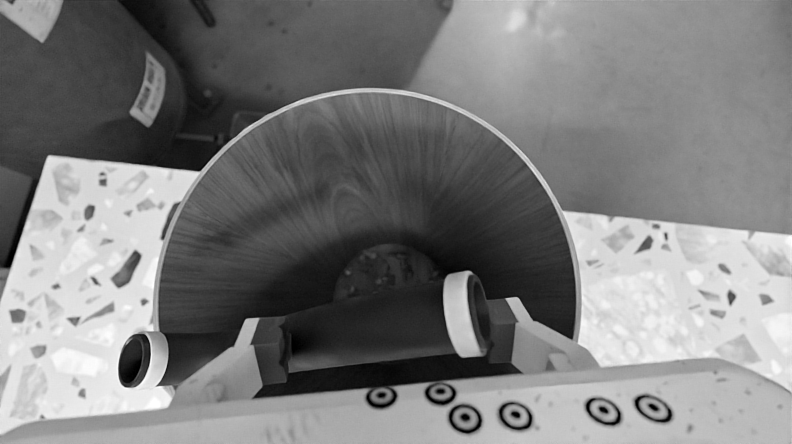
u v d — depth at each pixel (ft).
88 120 2.975
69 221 2.130
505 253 1.140
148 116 3.422
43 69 2.531
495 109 4.925
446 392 0.339
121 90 3.090
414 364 1.801
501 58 5.075
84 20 2.689
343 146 1.081
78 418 0.332
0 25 2.235
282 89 5.037
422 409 0.326
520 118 4.894
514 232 1.039
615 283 2.009
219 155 0.855
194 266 0.904
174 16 5.294
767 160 4.721
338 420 0.319
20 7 2.289
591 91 4.954
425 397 0.336
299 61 5.118
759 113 4.850
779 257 2.022
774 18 5.124
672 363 0.366
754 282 1.998
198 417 0.326
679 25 5.129
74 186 2.171
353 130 1.018
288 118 0.899
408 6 5.264
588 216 2.085
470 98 4.963
